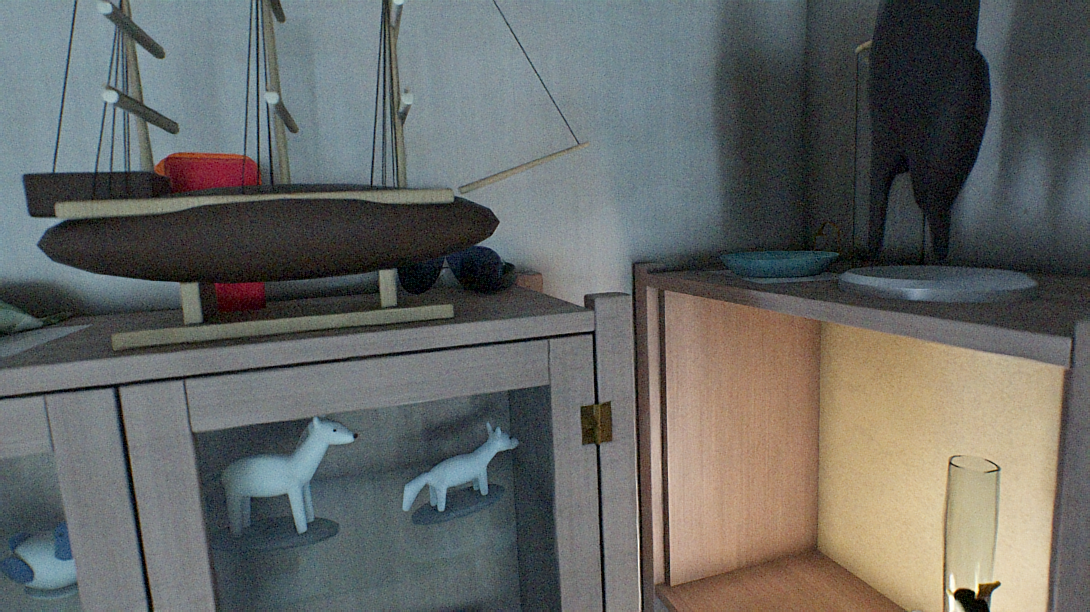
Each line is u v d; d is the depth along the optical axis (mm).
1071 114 632
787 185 1002
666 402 907
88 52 695
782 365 962
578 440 578
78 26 689
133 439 464
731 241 983
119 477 464
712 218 967
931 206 567
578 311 562
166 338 492
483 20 823
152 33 711
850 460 941
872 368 885
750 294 656
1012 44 681
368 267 553
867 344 889
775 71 969
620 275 931
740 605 895
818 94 964
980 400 733
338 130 785
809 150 994
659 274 864
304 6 756
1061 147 644
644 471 954
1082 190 629
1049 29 645
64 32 686
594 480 589
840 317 536
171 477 475
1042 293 530
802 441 993
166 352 464
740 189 976
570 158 884
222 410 481
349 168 795
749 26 946
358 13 775
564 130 876
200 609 494
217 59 735
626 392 586
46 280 710
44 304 712
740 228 985
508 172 597
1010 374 696
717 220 971
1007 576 720
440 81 816
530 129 861
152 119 511
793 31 970
